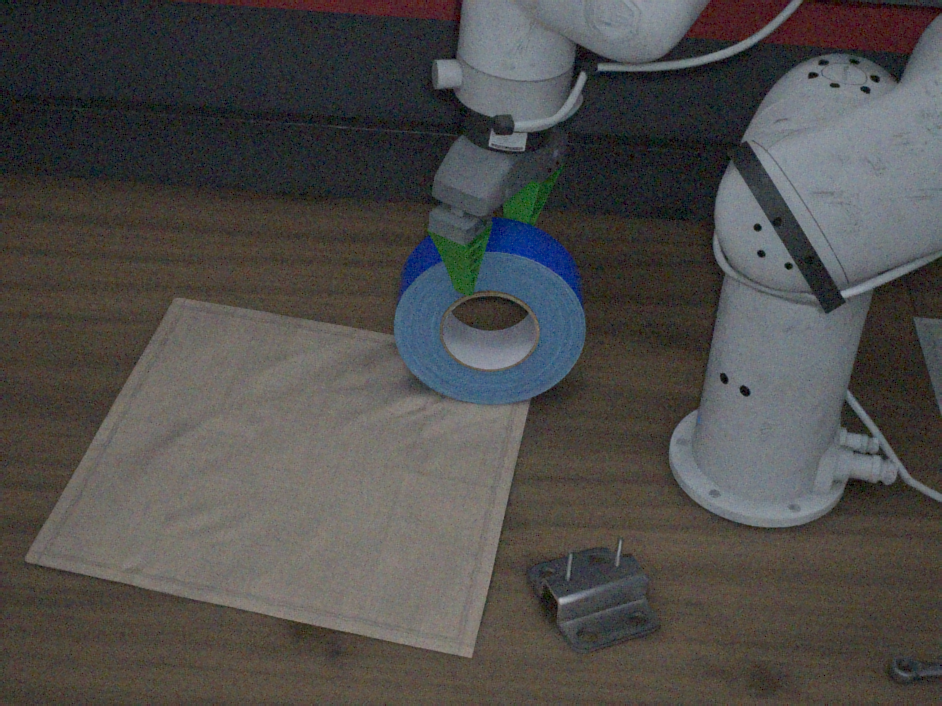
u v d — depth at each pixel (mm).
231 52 1343
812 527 1100
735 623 1026
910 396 1219
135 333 1226
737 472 1094
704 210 1384
